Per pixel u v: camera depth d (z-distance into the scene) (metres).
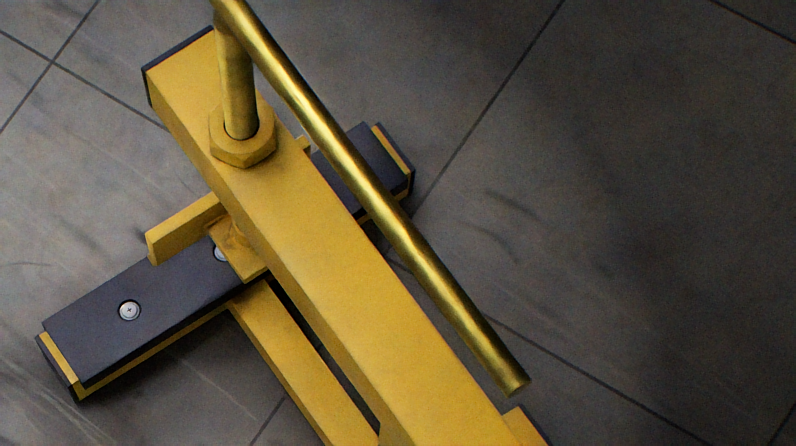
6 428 1.458
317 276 1.090
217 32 0.976
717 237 1.441
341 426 1.393
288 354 1.412
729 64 1.477
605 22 1.497
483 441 1.054
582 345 1.429
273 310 1.423
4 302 1.486
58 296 1.483
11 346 1.476
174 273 1.417
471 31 1.507
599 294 1.438
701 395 1.409
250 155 1.096
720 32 1.485
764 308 1.422
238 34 0.949
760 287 1.427
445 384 1.065
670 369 1.417
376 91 1.502
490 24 1.507
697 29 1.487
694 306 1.428
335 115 1.500
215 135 1.100
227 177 1.112
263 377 1.448
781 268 1.429
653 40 1.489
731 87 1.472
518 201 1.465
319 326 1.108
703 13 1.491
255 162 1.109
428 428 1.059
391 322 1.078
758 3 1.488
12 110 1.530
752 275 1.430
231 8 0.949
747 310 1.423
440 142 1.485
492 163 1.475
